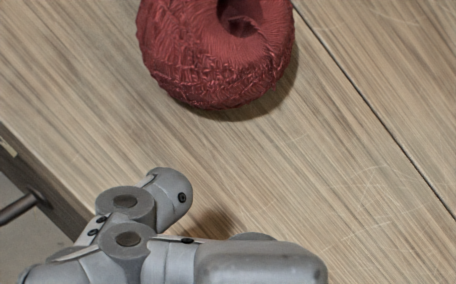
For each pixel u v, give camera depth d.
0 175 1.081
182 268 0.193
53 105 0.350
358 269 0.431
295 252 0.098
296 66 0.408
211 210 0.389
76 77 0.355
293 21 0.344
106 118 0.362
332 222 0.422
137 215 0.221
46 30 0.348
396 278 0.444
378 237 0.437
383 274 0.440
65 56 0.352
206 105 0.348
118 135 0.365
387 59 0.435
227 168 0.392
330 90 0.418
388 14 0.434
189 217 0.383
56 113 0.351
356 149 0.428
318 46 0.414
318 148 0.416
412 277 0.449
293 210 0.411
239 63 0.325
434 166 0.453
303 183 0.413
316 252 0.418
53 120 0.351
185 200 0.240
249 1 0.333
